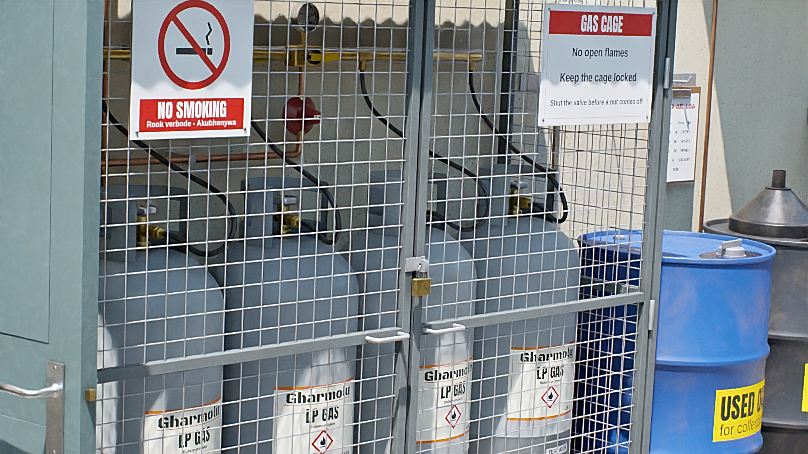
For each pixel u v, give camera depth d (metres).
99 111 2.858
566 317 4.544
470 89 4.703
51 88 2.873
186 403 3.683
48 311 2.925
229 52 3.454
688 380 4.774
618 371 4.834
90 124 2.845
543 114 4.145
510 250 4.469
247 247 3.983
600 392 4.886
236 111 3.486
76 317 2.886
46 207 2.905
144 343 3.418
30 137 2.915
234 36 3.457
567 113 4.207
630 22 4.332
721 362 4.777
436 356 4.221
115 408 3.637
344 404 3.825
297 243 3.998
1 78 2.946
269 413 3.928
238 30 3.462
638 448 4.598
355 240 4.301
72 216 2.871
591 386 4.745
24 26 2.900
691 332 4.755
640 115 4.410
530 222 4.185
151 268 3.668
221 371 3.807
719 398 4.802
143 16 3.296
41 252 2.923
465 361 4.300
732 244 4.881
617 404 4.845
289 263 3.928
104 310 3.339
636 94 4.387
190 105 3.403
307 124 4.265
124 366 3.390
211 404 3.753
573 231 4.758
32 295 2.946
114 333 3.615
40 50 2.881
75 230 2.869
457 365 4.269
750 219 5.367
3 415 3.021
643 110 4.416
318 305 3.920
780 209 5.355
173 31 3.350
